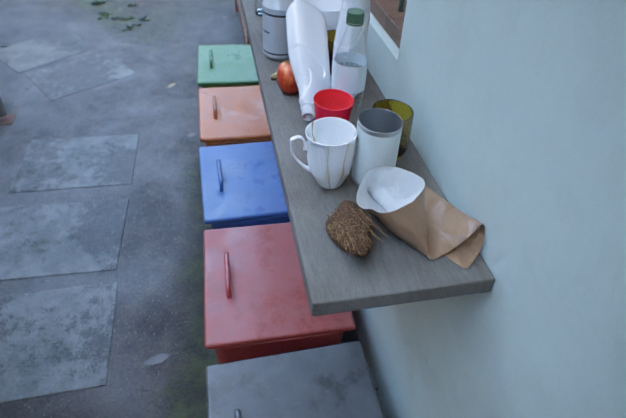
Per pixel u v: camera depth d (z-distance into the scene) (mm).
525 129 593
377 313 1245
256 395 1048
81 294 1911
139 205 2328
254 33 1287
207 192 1551
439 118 818
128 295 1924
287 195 791
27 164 2511
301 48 967
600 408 505
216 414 1012
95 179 2451
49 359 1694
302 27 985
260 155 1721
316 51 989
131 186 2430
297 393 1057
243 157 1706
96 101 3032
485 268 692
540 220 578
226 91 2059
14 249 2068
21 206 2271
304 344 1229
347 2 908
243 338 1153
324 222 746
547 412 592
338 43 946
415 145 926
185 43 3764
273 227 1446
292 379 1081
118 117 2907
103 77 3267
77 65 3377
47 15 4029
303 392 1059
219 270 1308
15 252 2055
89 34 3790
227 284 1226
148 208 2316
